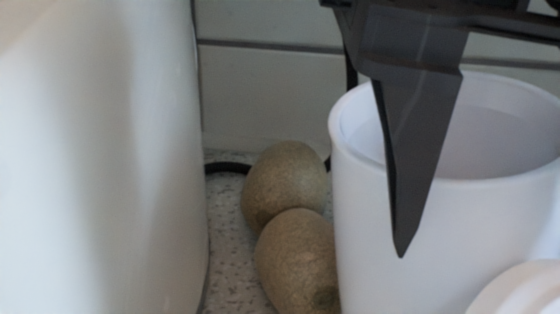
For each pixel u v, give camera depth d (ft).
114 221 1.151
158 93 1.309
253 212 1.739
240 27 1.980
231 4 1.963
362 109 1.409
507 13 1.055
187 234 1.487
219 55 2.015
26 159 0.949
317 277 1.525
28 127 0.952
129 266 1.212
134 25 1.211
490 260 1.253
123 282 1.192
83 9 1.074
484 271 1.260
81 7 1.071
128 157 1.194
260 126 2.066
